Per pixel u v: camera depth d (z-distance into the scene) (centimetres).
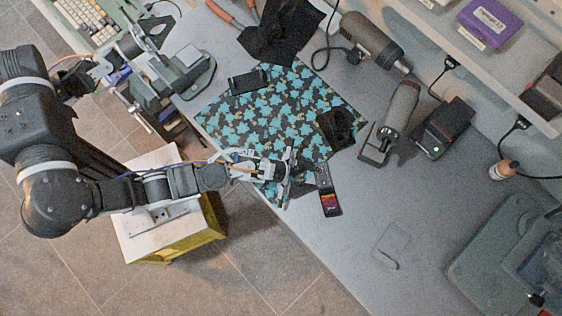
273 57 111.8
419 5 72.7
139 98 98.9
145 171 87.5
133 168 142.2
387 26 104.2
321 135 104.5
